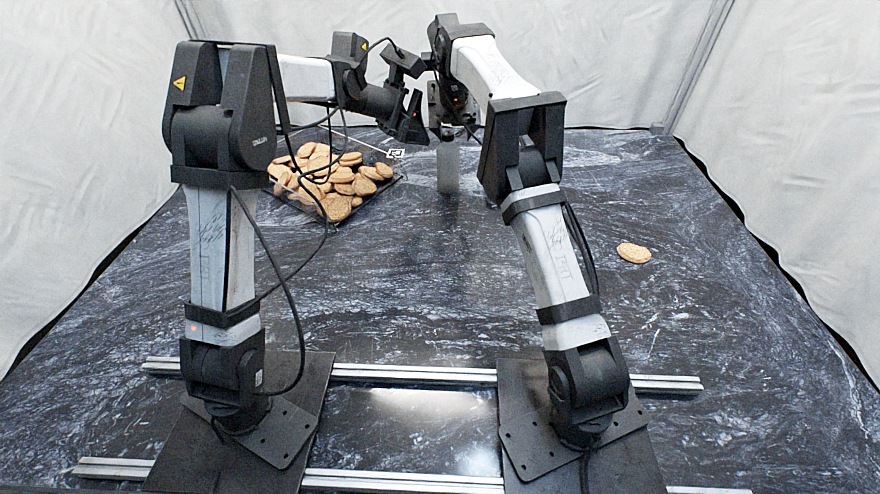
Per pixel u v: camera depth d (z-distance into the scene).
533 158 0.472
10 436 0.535
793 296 0.690
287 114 0.431
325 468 0.500
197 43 0.385
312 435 0.503
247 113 0.376
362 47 0.649
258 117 0.392
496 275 0.737
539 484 0.461
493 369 0.575
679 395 0.563
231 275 0.418
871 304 0.583
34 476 0.498
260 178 0.423
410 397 0.567
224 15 0.990
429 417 0.545
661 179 0.958
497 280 0.728
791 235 0.739
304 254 0.785
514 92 0.456
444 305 0.687
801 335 0.632
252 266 0.451
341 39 0.626
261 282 0.732
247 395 0.450
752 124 0.829
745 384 0.573
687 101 1.051
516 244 0.798
